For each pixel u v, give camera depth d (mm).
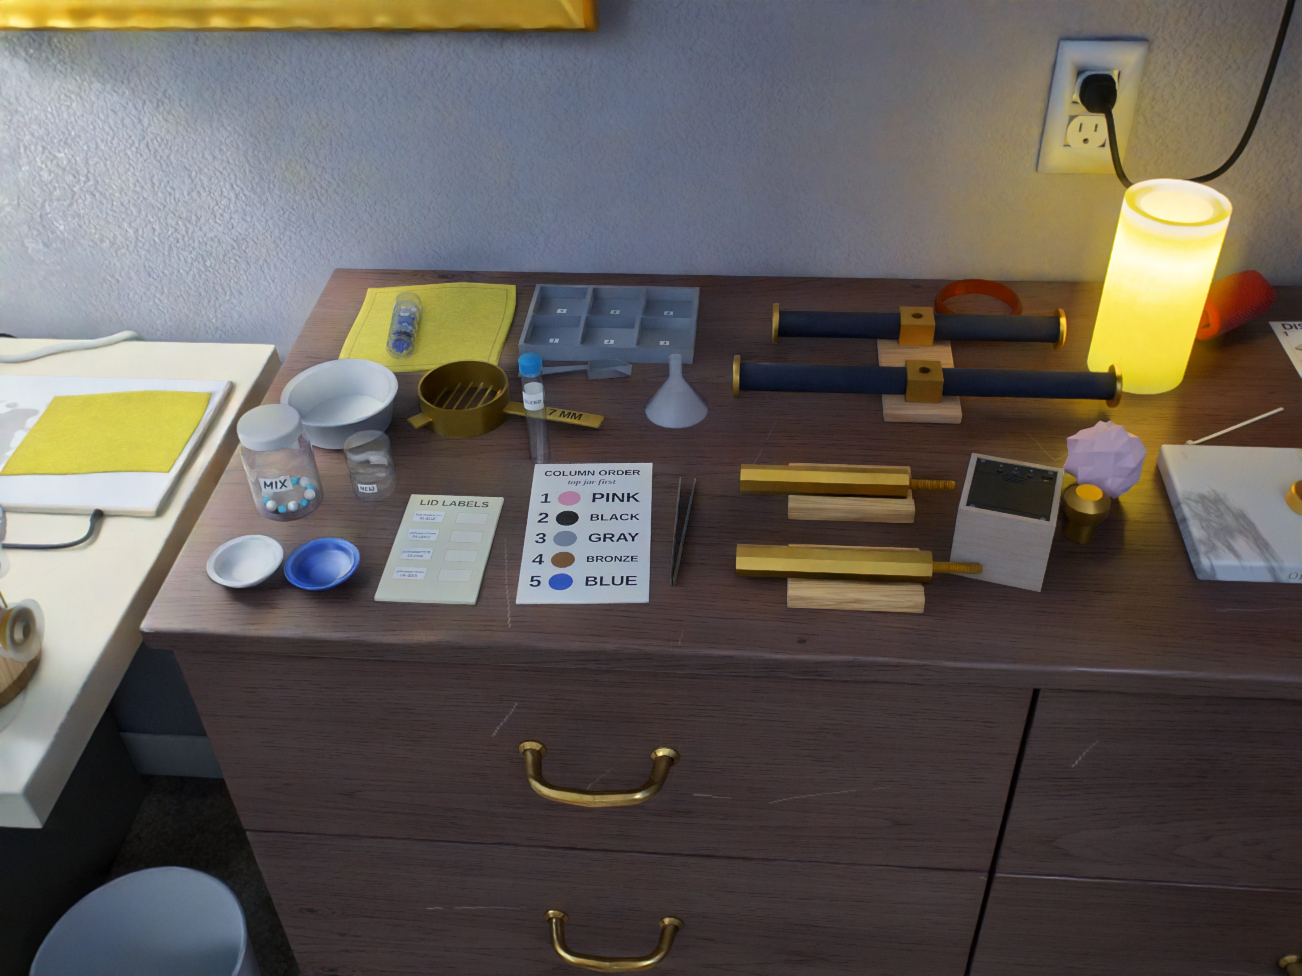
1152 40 1028
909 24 1037
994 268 1172
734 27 1050
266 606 867
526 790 951
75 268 1258
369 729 920
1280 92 1047
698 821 958
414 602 866
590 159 1137
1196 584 858
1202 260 949
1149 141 1083
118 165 1181
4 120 1161
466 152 1143
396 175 1163
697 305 1122
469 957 1114
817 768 905
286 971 1549
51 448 1128
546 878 1024
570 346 1075
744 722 880
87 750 1593
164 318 1288
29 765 869
